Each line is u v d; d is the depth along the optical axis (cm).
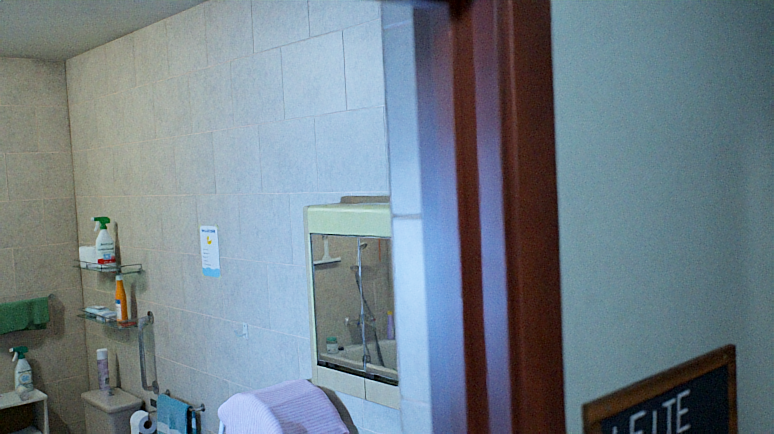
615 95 87.7
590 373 85.2
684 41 98.1
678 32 97.0
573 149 82.4
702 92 101.4
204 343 323.9
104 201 396.5
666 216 95.7
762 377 115.2
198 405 332.8
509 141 74.3
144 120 351.6
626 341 90.0
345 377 225.8
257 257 285.8
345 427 244.9
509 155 74.5
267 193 277.3
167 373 354.5
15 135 407.8
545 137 76.9
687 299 99.6
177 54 321.7
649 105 92.6
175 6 305.8
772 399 117.8
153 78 340.9
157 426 348.4
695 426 99.8
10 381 407.9
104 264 379.5
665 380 93.7
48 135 418.9
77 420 431.5
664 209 95.3
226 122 295.2
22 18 313.6
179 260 335.7
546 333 77.4
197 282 324.3
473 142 76.8
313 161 254.0
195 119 314.1
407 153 101.5
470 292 78.8
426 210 82.7
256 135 279.6
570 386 82.7
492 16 73.7
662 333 95.5
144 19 327.3
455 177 77.4
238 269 297.2
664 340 95.8
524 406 75.5
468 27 76.1
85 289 428.2
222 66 294.2
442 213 79.2
